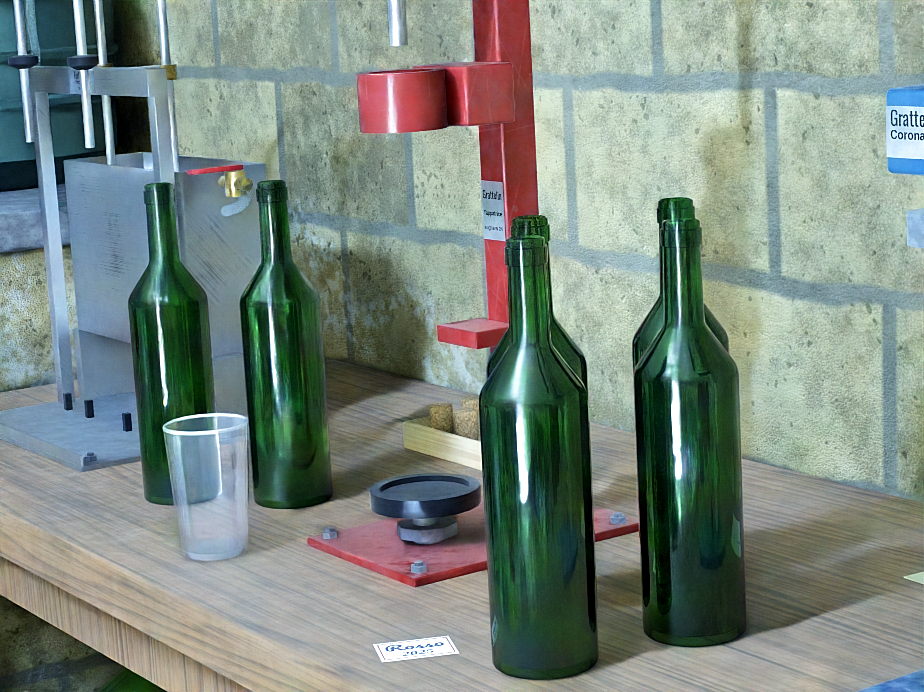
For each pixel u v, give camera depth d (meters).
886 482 1.823
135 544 1.785
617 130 2.067
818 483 1.866
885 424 1.813
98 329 2.338
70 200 2.350
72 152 2.763
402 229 2.434
